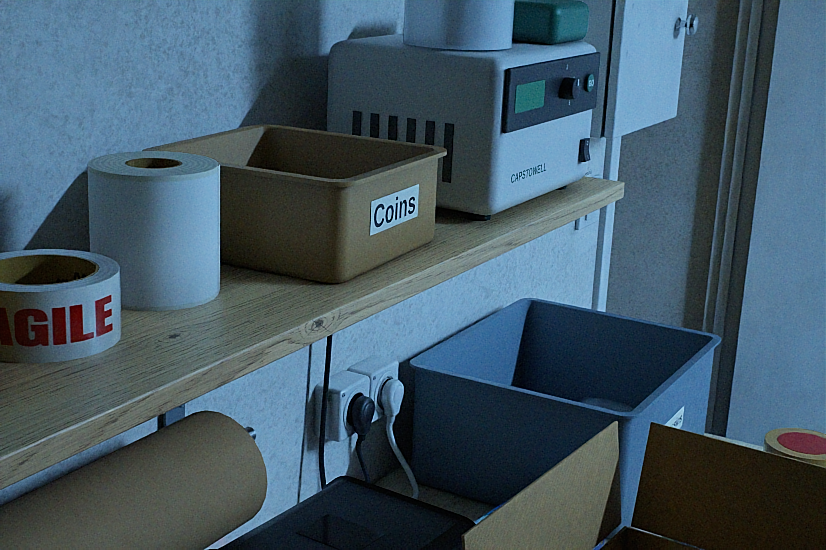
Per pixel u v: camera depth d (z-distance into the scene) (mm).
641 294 3517
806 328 3233
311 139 1223
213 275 976
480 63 1217
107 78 1092
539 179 1332
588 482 1171
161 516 1032
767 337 3287
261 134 1239
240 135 1206
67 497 987
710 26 3251
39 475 1106
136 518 1010
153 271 937
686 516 1213
